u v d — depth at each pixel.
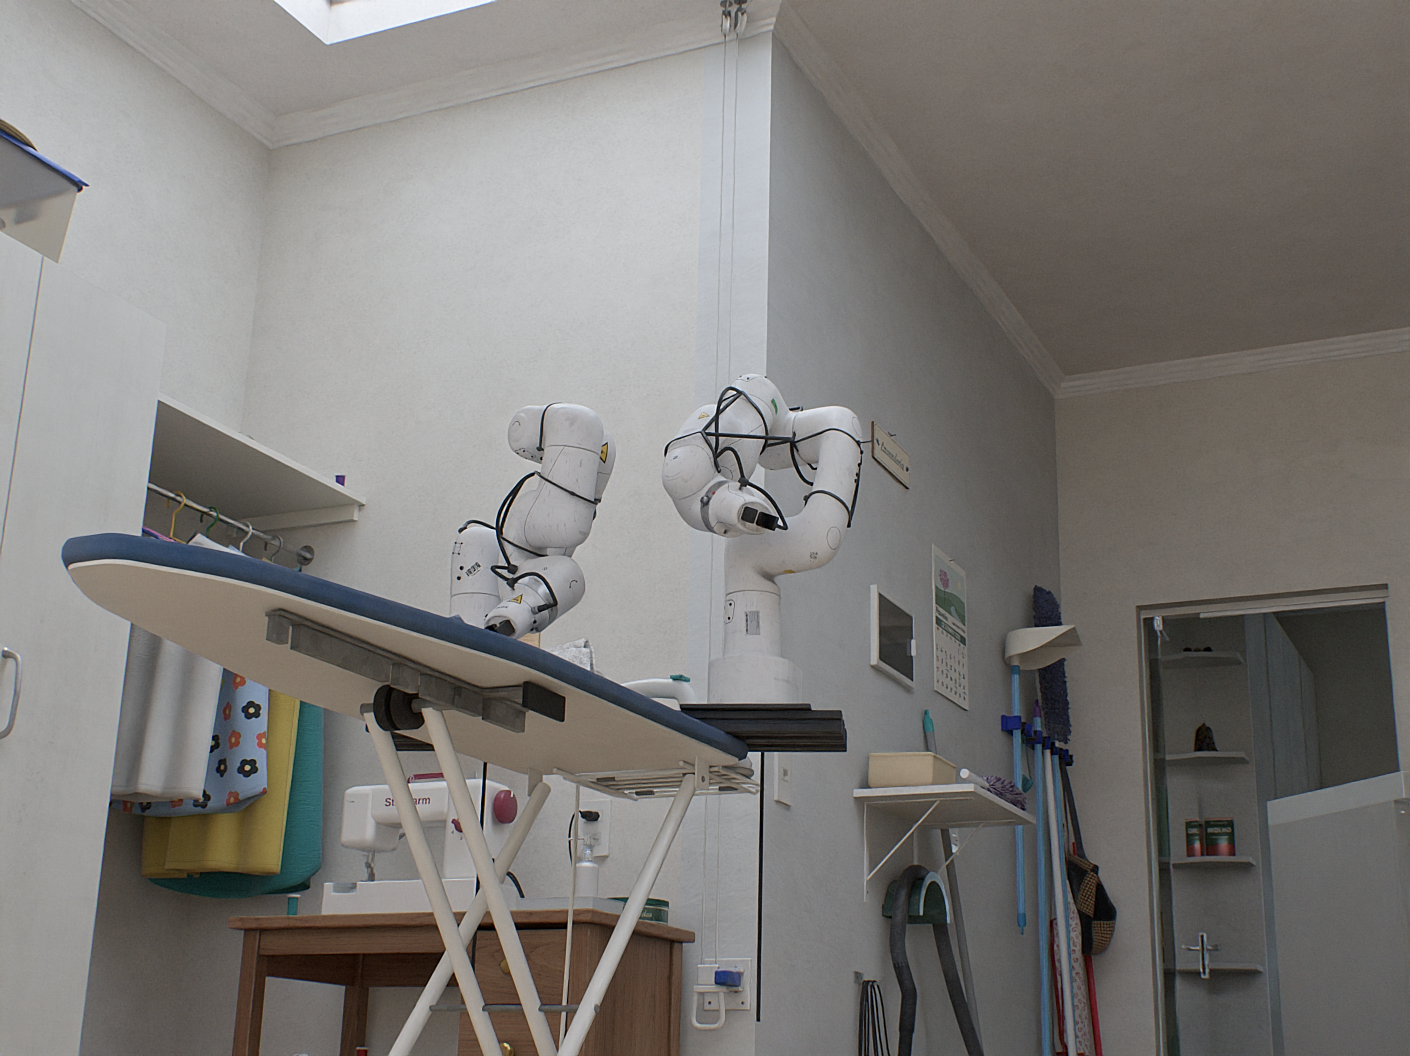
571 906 2.775
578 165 4.664
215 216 4.899
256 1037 3.833
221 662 2.089
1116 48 4.661
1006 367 6.193
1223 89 4.830
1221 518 6.365
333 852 4.396
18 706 3.449
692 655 4.131
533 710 2.128
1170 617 6.451
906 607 4.931
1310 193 5.351
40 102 4.358
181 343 4.722
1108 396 6.668
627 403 4.397
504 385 4.569
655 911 3.824
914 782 4.434
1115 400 6.652
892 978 4.589
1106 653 6.405
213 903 4.505
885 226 5.172
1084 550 6.544
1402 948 3.393
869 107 4.964
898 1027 4.591
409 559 4.544
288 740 4.229
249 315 4.985
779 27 4.527
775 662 2.584
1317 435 6.304
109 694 3.666
